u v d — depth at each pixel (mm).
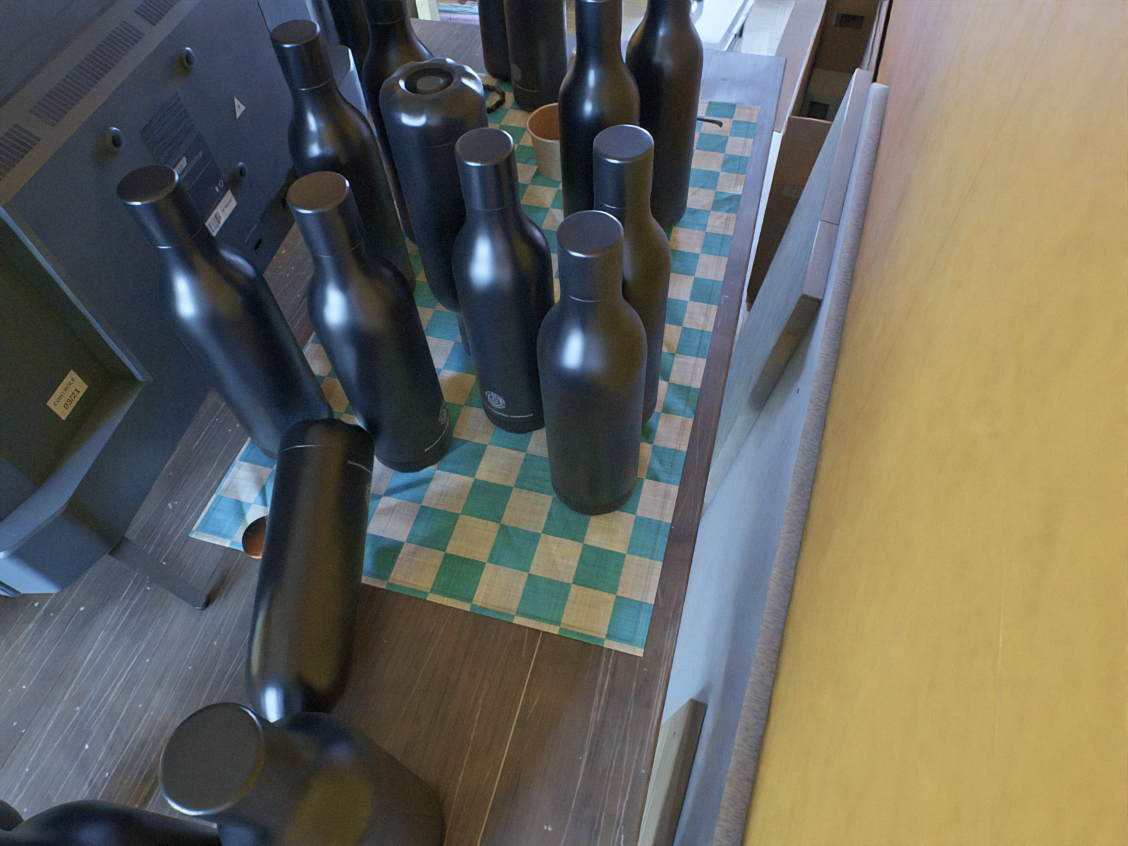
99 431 521
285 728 309
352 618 503
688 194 814
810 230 986
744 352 1371
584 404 456
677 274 743
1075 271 202
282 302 746
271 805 260
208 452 643
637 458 550
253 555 581
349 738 319
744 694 569
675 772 663
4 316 452
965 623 213
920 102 641
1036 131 274
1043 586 171
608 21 545
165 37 514
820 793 327
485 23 899
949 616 227
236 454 641
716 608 843
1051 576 168
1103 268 185
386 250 663
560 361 437
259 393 544
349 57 799
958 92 464
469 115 477
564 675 520
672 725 744
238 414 569
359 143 581
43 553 491
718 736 607
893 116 855
